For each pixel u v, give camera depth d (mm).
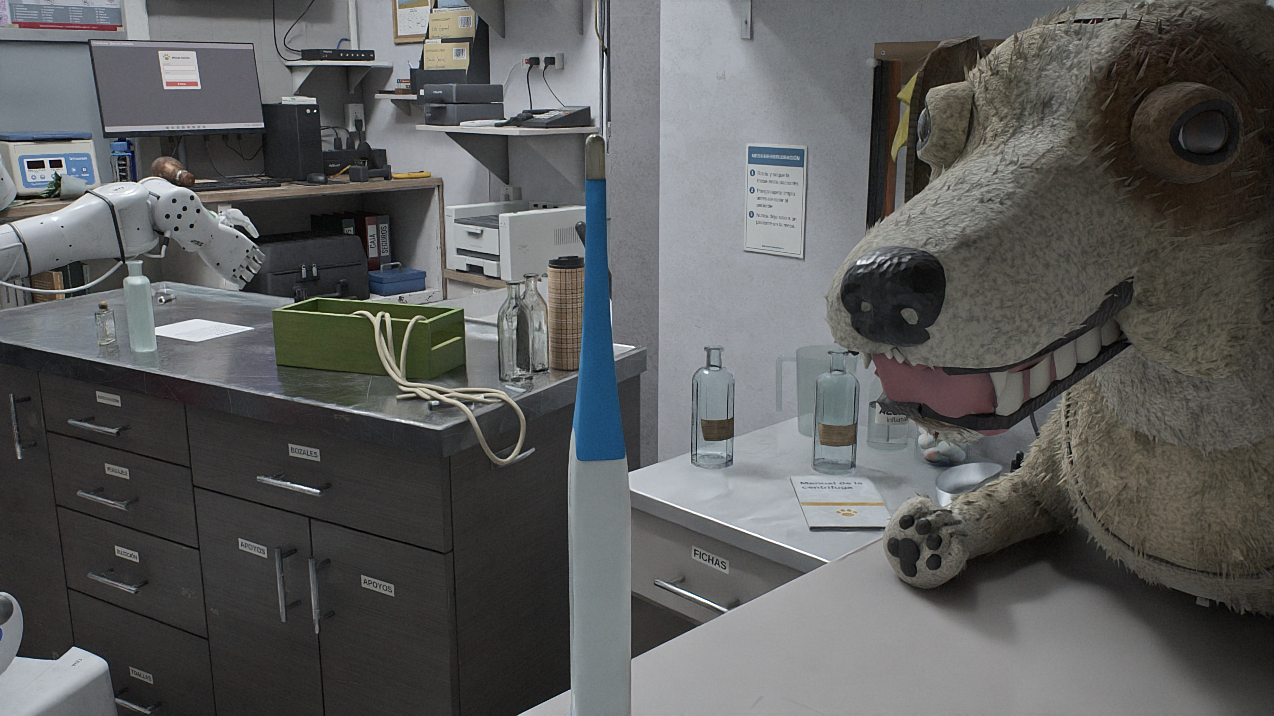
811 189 2072
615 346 2272
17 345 2276
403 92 4427
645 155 2367
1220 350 203
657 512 1708
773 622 319
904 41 1883
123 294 2869
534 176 4094
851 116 1983
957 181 189
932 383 183
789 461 1872
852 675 290
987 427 183
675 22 2243
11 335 2420
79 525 2327
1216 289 197
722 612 1598
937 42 1820
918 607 328
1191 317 193
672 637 1947
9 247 1575
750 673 291
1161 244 190
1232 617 322
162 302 2753
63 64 4001
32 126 3965
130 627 2308
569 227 3797
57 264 1649
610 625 221
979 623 318
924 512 334
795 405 2187
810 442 1970
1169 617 322
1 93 3879
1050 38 208
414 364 2049
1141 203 189
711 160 2236
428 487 1783
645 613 1885
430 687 1878
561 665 2146
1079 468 307
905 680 288
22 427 2361
